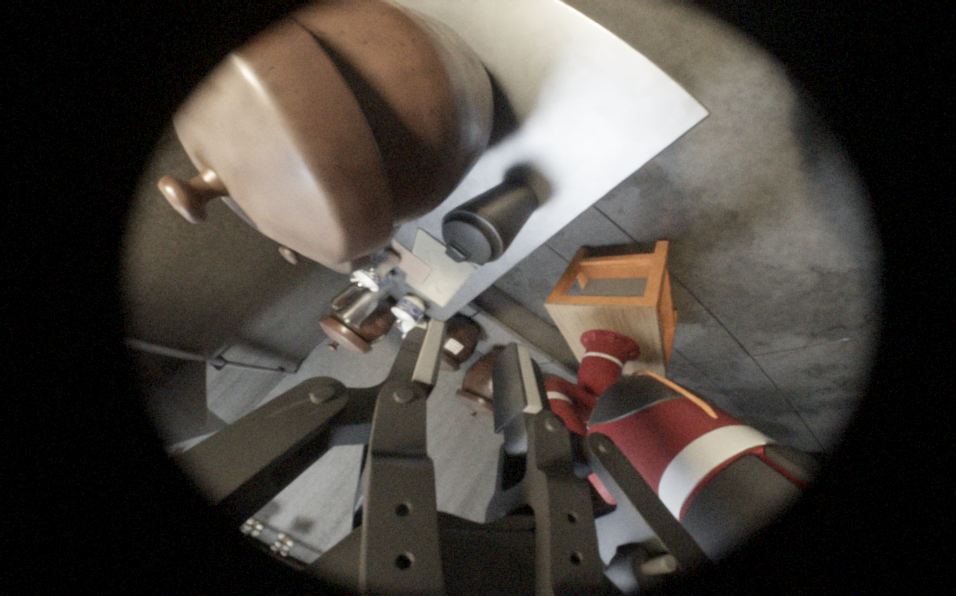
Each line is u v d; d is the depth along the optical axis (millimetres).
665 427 163
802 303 752
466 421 1856
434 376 74
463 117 179
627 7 418
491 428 1910
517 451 75
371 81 125
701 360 1276
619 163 268
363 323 910
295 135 102
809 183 506
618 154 261
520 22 191
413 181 187
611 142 254
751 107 464
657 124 218
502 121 290
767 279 774
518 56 221
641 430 179
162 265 332
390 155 158
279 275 711
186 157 258
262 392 1268
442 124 166
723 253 801
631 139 242
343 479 1362
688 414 162
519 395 84
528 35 200
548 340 1665
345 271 441
